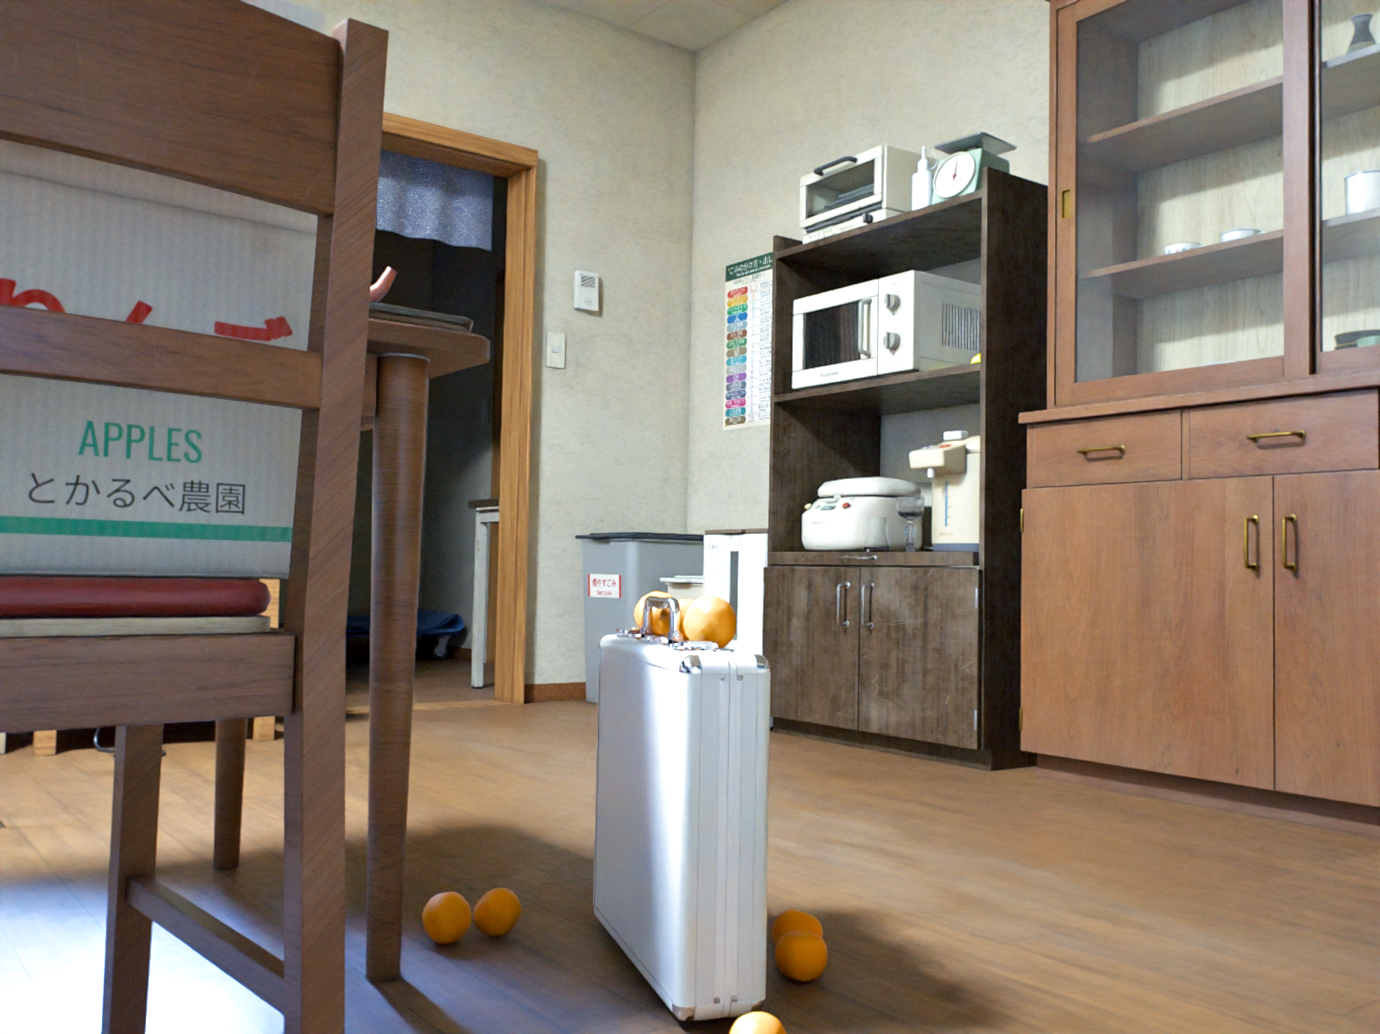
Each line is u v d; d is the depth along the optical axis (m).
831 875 1.870
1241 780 2.394
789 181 4.262
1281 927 1.636
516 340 4.279
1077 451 2.713
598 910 1.554
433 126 4.024
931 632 3.013
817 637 3.343
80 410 0.772
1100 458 2.703
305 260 0.870
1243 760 2.392
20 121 0.647
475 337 1.374
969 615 2.918
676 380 4.649
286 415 0.859
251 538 0.840
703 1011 1.218
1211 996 1.358
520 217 4.295
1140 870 1.942
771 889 1.780
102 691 0.714
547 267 4.329
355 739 3.244
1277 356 2.473
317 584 0.787
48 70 0.656
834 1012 1.284
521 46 4.291
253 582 0.812
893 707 3.104
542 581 4.282
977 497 3.084
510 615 4.226
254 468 0.843
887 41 3.904
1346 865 2.006
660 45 4.647
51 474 0.760
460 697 4.351
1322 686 2.276
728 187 4.543
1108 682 2.642
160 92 0.695
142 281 0.799
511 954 1.457
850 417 3.747
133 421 0.793
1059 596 2.753
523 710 3.985
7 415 0.745
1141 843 2.142
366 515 6.383
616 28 4.530
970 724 2.901
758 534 3.618
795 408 3.616
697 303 4.668
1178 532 2.525
